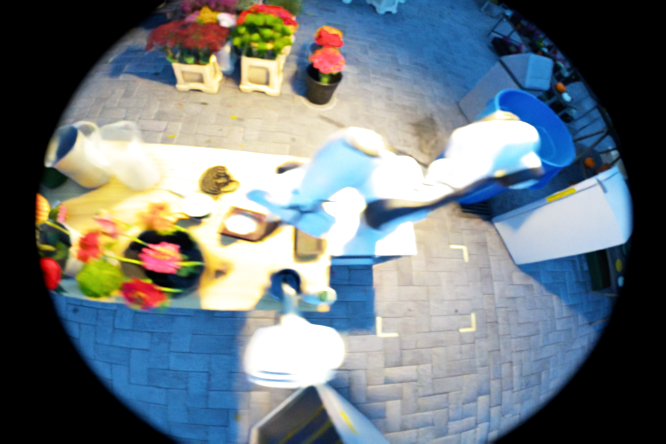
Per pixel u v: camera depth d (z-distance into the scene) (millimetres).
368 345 1495
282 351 365
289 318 435
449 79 2563
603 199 1211
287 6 1836
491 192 1748
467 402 1487
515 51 2925
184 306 726
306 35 2328
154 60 1869
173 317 1325
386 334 1537
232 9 1656
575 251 1450
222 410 1211
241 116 1850
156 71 1831
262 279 803
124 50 1844
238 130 1800
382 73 2350
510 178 580
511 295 1828
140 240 585
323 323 1486
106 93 1673
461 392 1503
